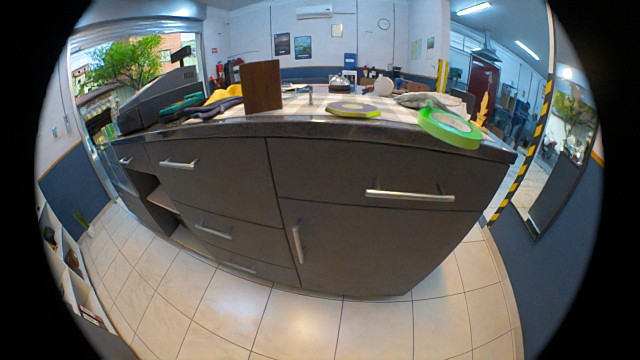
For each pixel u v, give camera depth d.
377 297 0.754
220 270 0.870
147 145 0.363
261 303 0.732
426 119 0.220
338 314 0.692
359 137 0.254
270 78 0.273
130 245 0.825
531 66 1.621
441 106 0.285
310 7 2.523
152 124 0.434
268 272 0.669
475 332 0.391
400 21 2.491
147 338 0.309
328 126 0.253
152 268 0.740
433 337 0.479
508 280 0.513
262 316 0.669
